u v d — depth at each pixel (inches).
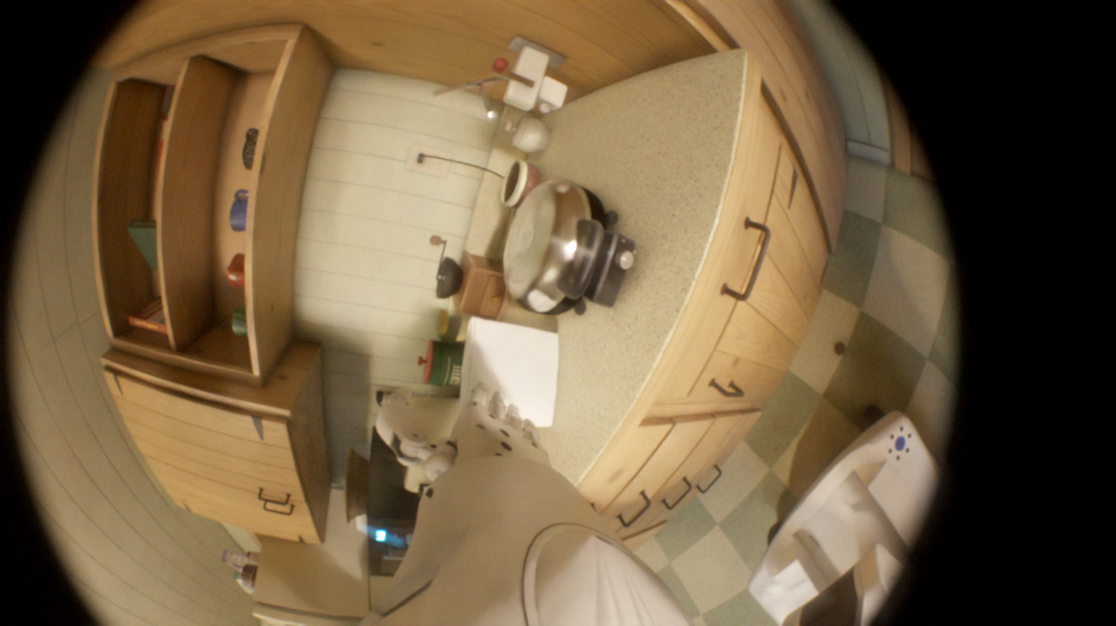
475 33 11.94
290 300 27.85
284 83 11.99
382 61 17.23
